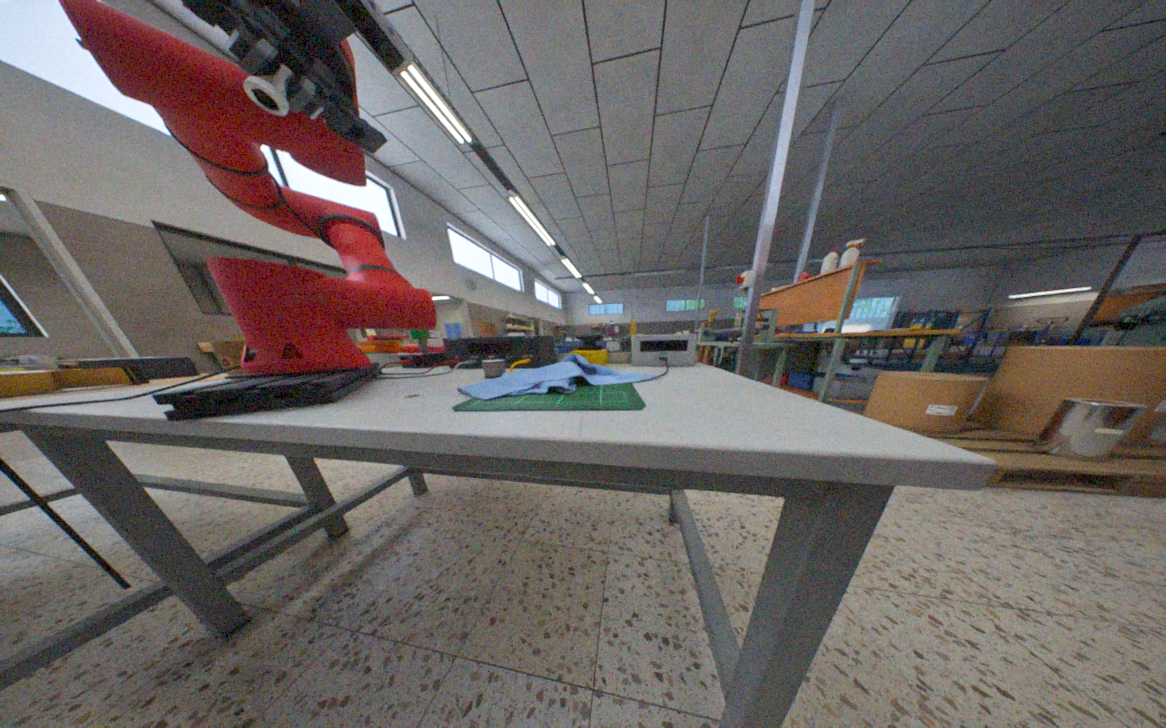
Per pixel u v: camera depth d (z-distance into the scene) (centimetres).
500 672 46.9
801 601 20.9
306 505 77.3
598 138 279.7
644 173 340.7
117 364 55.5
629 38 187.7
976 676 44.8
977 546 71.9
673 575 65.4
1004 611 55.1
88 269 144.6
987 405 137.1
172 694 45.0
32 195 130.9
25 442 176.8
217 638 53.6
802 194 400.1
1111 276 250.7
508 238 541.1
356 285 40.7
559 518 87.5
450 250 431.5
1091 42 197.9
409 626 55.0
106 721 41.9
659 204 419.3
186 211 176.0
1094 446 96.4
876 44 195.6
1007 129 281.1
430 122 254.4
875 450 14.4
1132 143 307.3
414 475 99.8
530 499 98.5
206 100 24.6
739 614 55.8
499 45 190.1
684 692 43.7
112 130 150.7
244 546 61.3
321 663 48.9
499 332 595.9
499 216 446.2
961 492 96.3
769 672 24.8
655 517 86.8
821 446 15.0
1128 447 108.0
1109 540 72.9
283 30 17.6
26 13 132.7
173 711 42.9
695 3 169.1
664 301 1094.1
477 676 46.5
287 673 47.6
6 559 75.8
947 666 46.2
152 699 44.5
